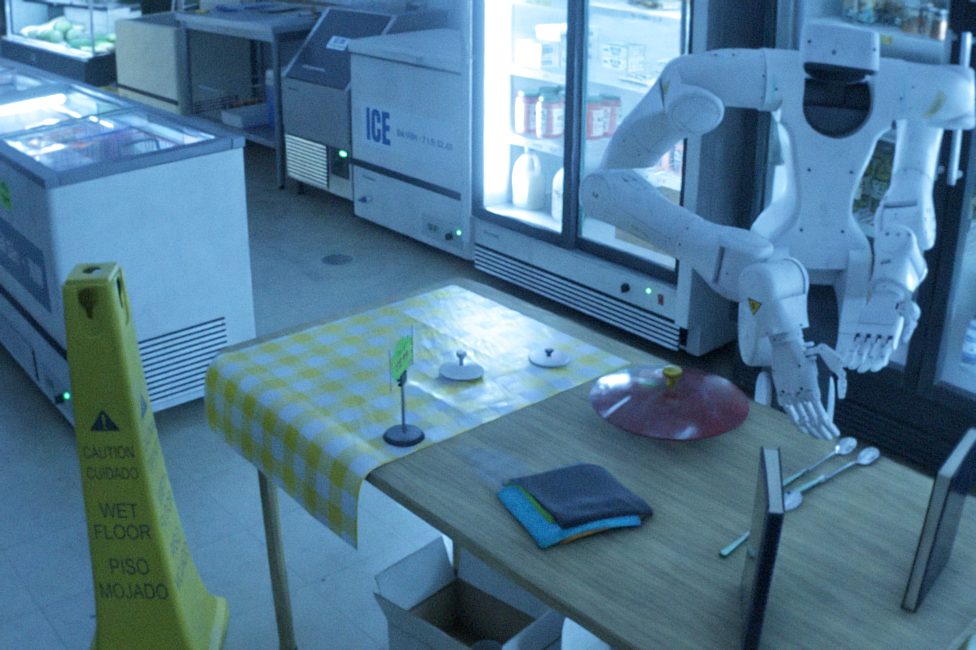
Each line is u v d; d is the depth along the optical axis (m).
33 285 3.095
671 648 1.233
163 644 2.138
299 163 5.401
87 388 1.938
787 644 1.230
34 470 2.975
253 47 6.848
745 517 1.495
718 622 1.276
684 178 3.417
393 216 4.832
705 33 3.137
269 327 3.966
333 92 4.985
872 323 1.686
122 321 1.927
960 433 2.780
